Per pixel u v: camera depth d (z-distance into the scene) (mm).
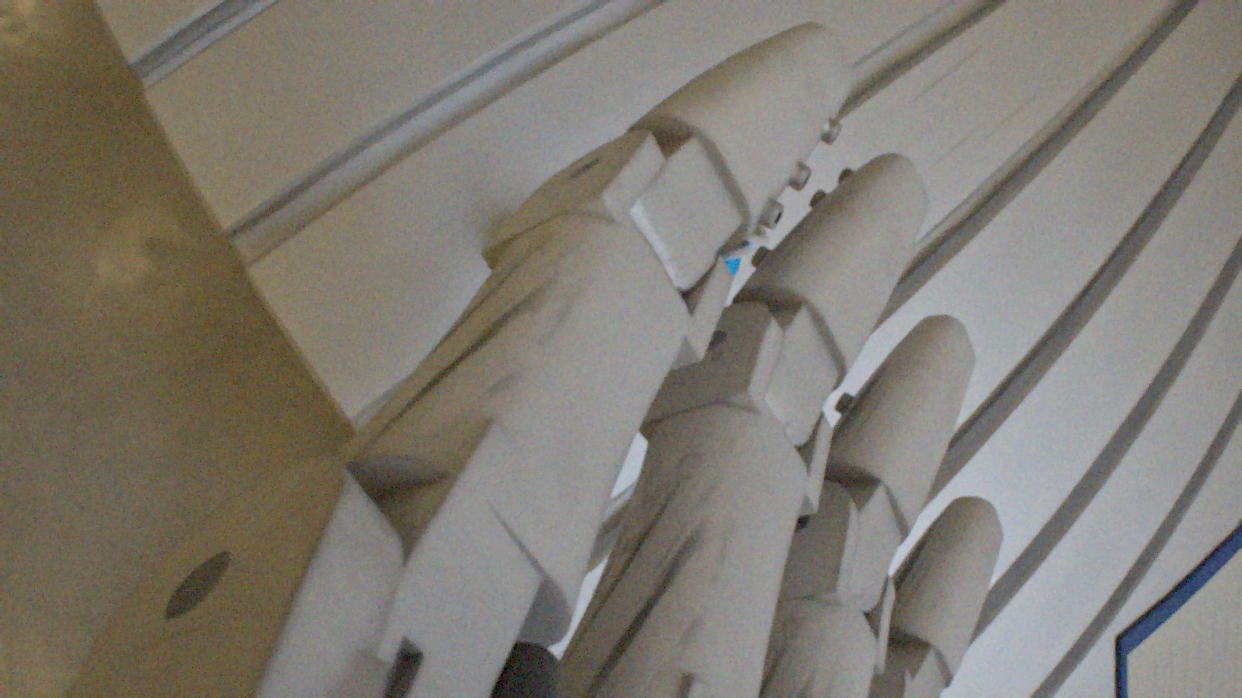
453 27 185
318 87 176
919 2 225
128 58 162
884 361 95
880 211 87
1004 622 226
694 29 203
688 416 66
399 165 181
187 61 167
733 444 62
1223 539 267
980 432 229
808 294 77
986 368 225
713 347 73
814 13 214
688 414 66
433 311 182
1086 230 242
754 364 67
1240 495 272
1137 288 249
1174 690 252
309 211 186
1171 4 289
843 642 66
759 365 67
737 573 53
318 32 176
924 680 81
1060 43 244
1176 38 270
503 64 200
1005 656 226
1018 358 229
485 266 185
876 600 77
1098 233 244
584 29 207
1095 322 241
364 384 177
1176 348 269
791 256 81
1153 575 250
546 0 192
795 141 74
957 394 92
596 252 52
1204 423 262
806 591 69
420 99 183
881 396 88
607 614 51
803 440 73
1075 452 236
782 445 65
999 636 225
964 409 222
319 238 175
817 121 77
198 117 167
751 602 53
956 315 223
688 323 58
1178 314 257
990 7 236
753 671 51
